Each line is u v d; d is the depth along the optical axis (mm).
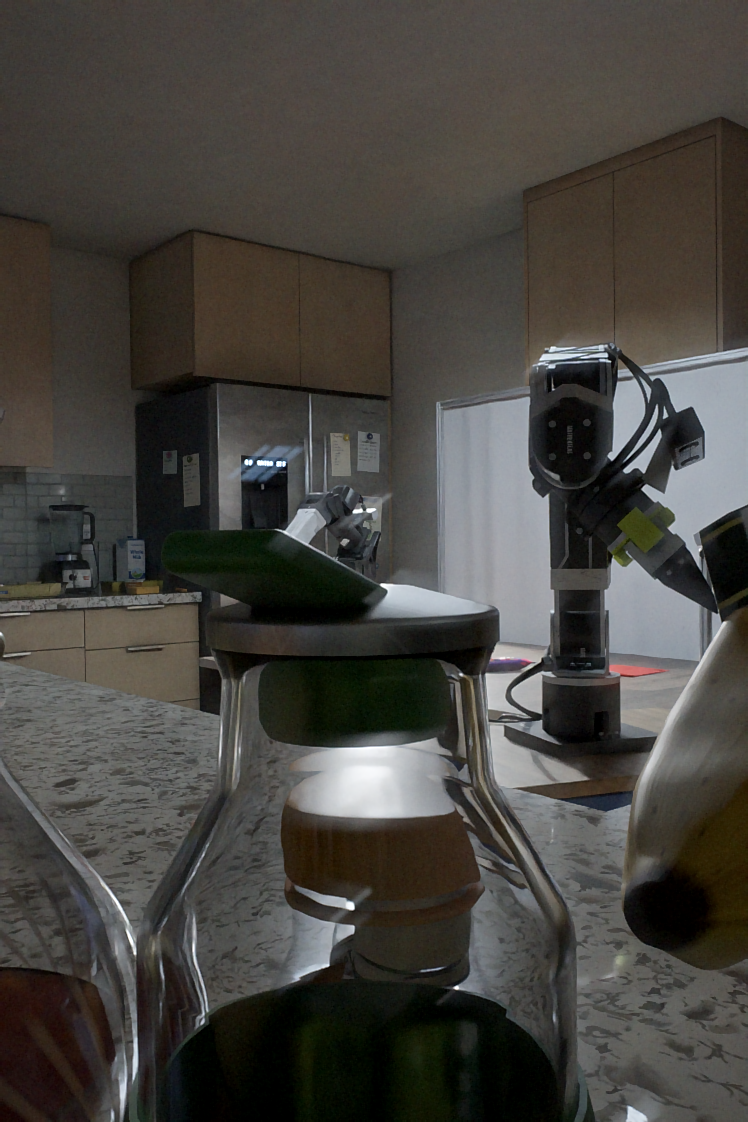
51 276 4405
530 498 3217
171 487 4369
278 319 4434
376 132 3220
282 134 3227
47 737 1041
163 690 4085
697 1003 429
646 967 465
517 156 3436
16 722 1132
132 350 4622
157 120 3109
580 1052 389
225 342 4263
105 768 893
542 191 3694
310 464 4349
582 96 2977
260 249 4373
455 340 4538
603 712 1200
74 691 1368
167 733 1056
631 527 800
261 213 3997
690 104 3040
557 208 3640
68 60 2718
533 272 3735
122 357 4618
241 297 4313
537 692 2207
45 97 2941
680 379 2768
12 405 3970
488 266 4370
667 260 3285
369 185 3698
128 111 3042
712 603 854
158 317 4417
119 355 4609
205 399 4126
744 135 3210
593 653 1174
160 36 2596
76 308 4478
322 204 3899
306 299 4529
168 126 3155
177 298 4279
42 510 4374
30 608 3708
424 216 4058
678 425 825
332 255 4594
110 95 2933
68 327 4455
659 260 3309
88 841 674
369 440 4552
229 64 2752
